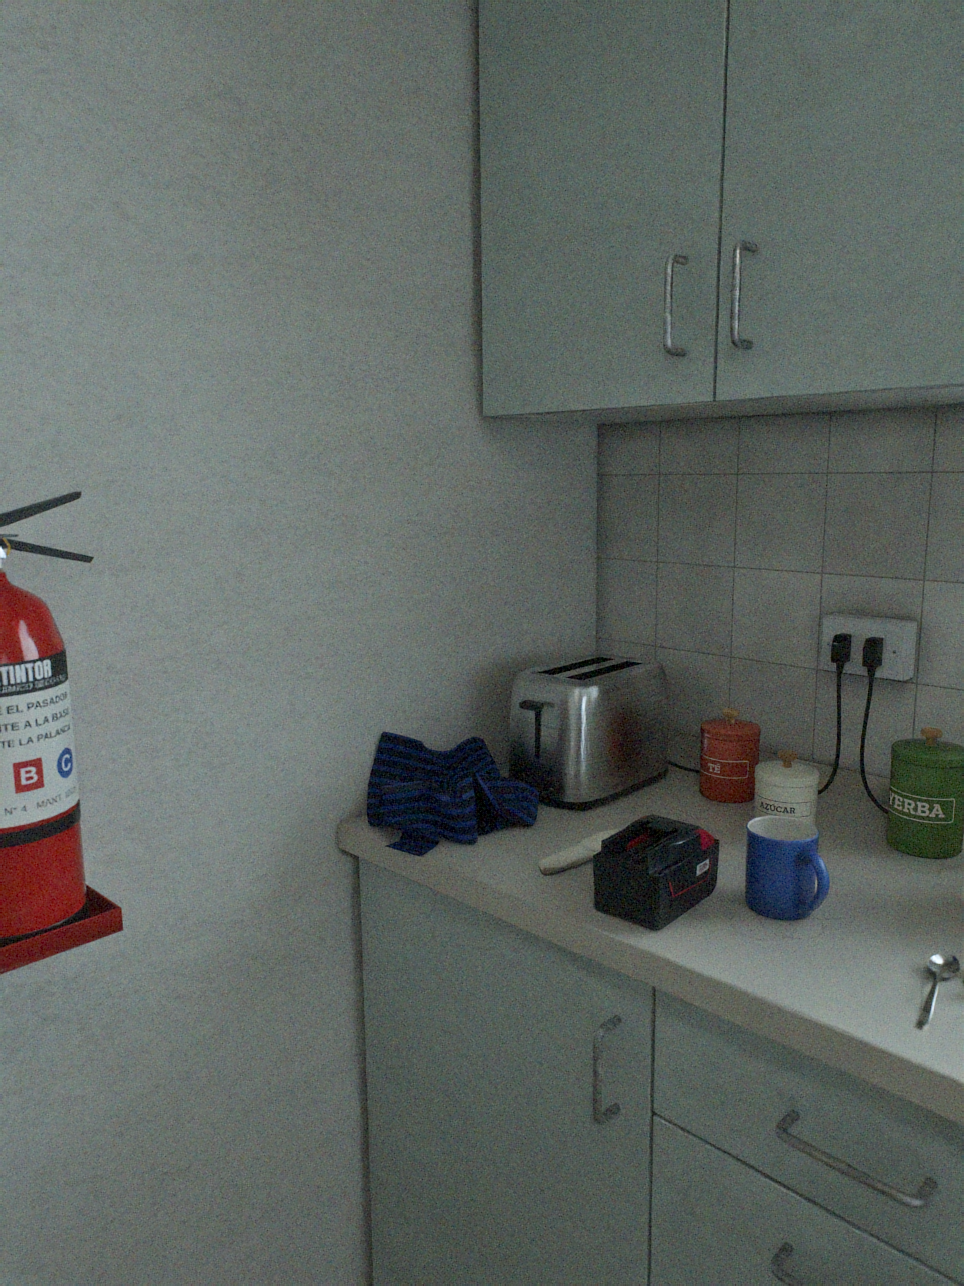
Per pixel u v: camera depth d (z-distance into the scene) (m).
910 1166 0.857
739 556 1.548
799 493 1.462
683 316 1.209
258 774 1.286
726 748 1.425
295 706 1.316
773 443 1.481
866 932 1.040
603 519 1.730
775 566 1.506
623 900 1.060
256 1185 1.366
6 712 0.907
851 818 1.375
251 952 1.312
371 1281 1.556
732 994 0.935
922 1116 0.843
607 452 1.704
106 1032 1.174
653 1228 1.084
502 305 1.418
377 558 1.389
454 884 1.210
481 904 1.179
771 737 1.551
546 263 1.350
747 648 1.560
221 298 1.168
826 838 1.302
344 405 1.316
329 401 1.297
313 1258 1.460
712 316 1.180
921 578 1.352
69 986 1.133
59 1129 1.146
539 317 1.372
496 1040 1.232
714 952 0.999
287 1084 1.384
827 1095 0.906
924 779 1.216
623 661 1.552
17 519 0.944
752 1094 0.965
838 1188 0.911
